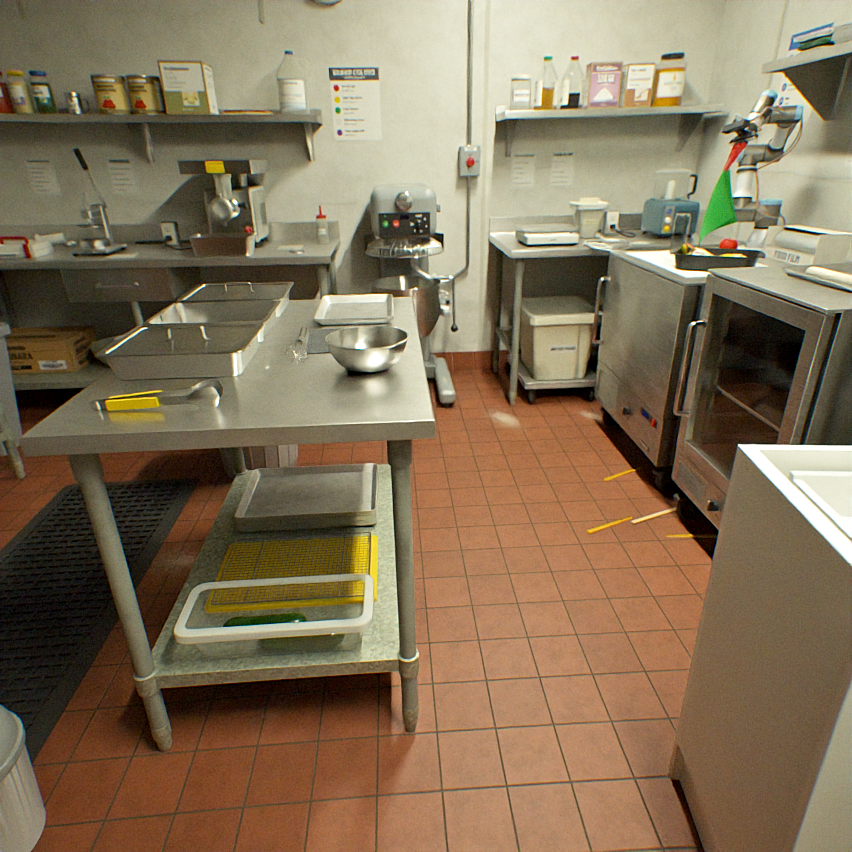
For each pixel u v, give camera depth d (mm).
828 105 2565
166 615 1952
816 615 839
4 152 3435
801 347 1603
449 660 1752
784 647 920
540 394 3674
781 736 932
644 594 1999
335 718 1582
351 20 3270
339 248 3751
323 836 1316
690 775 1298
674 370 2310
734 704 1087
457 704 1614
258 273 3785
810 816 874
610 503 2517
